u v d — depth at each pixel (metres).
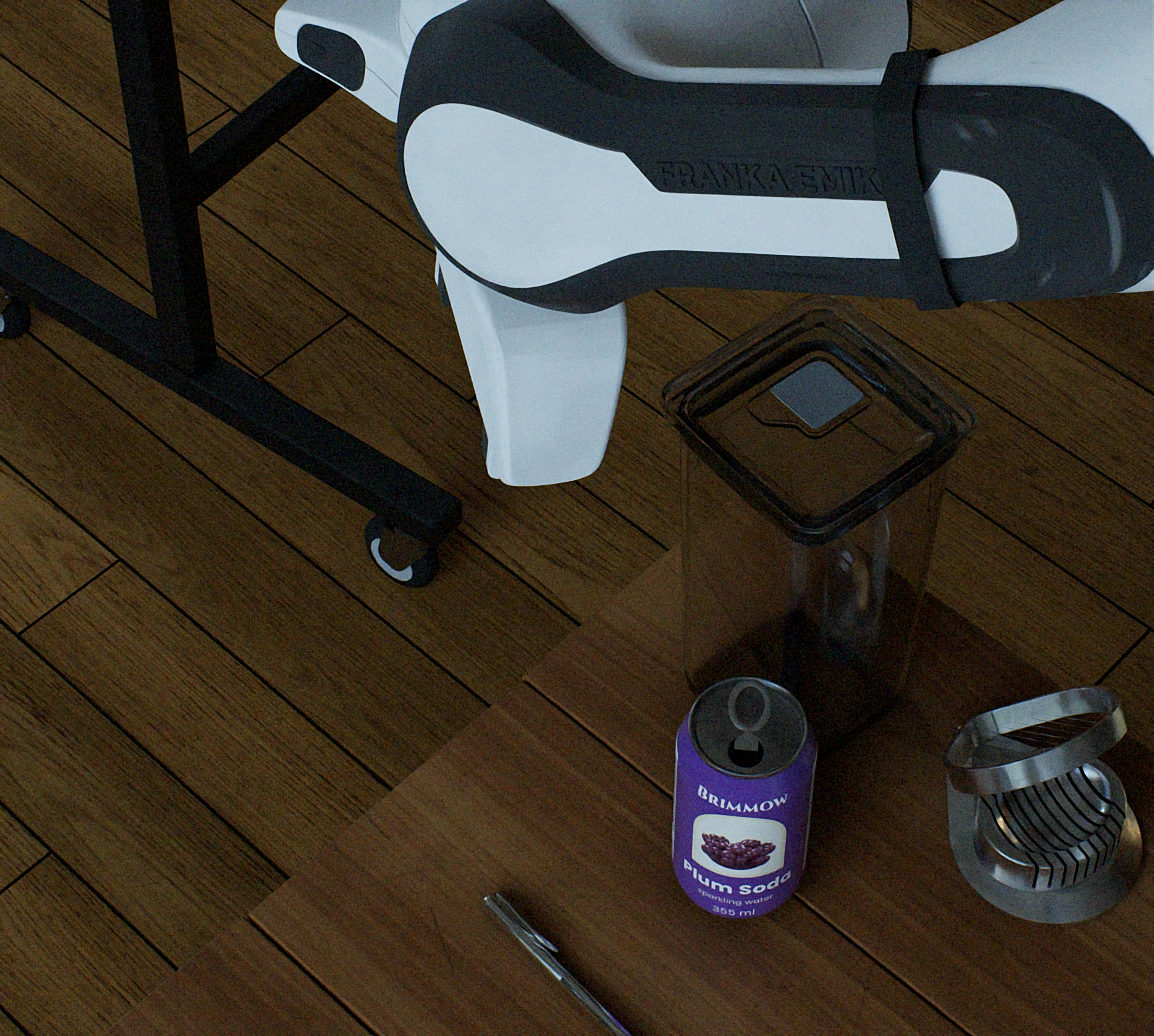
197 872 2.189
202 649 2.342
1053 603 2.405
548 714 1.406
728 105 0.751
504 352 0.950
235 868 2.192
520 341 0.952
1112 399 2.576
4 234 2.507
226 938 1.310
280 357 2.582
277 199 2.731
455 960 1.305
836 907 1.332
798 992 1.299
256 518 2.448
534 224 0.799
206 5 2.936
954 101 0.714
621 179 0.779
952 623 1.455
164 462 2.487
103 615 2.364
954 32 2.943
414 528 2.300
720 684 1.275
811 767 1.261
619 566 2.419
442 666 2.338
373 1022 1.281
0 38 2.888
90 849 2.201
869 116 0.725
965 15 2.963
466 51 0.800
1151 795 1.383
